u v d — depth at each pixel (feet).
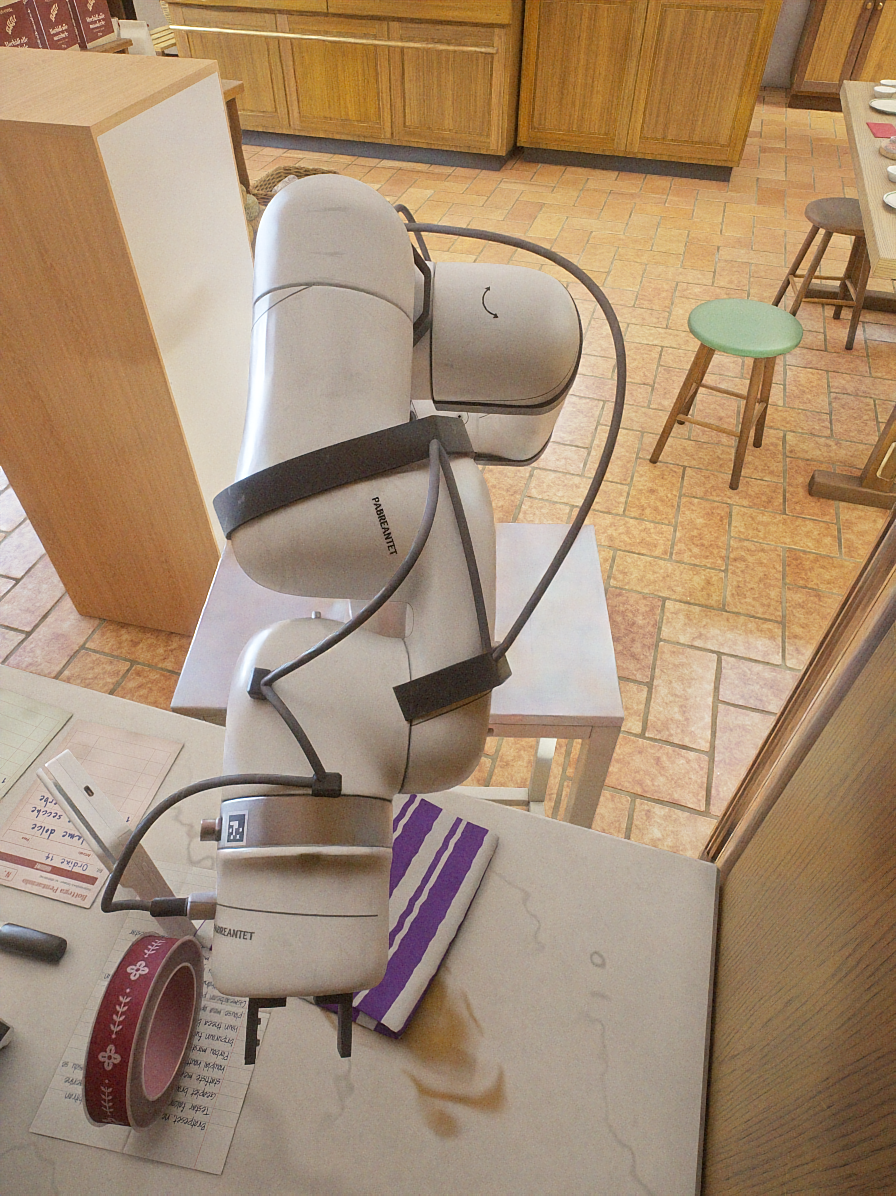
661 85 13.072
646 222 12.653
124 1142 1.519
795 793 1.476
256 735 1.047
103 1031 1.362
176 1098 1.571
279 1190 1.470
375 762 1.080
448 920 1.792
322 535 1.078
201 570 5.674
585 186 13.842
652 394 8.970
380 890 1.068
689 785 5.385
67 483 5.320
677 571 6.890
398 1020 1.632
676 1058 1.627
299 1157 1.506
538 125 14.058
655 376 9.253
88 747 2.151
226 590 2.803
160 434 4.783
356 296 1.105
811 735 1.516
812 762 1.415
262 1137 1.528
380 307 1.126
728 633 6.376
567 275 11.216
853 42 16.224
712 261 11.579
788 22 17.845
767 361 7.426
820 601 6.636
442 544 1.106
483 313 1.379
